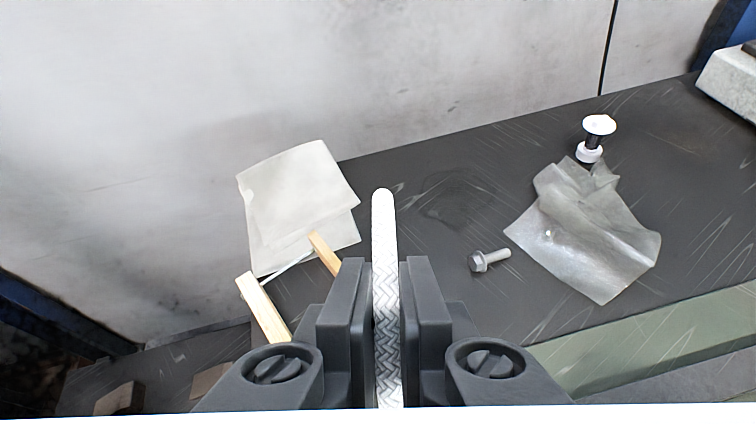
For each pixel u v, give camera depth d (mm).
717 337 360
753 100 524
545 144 580
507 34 715
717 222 455
